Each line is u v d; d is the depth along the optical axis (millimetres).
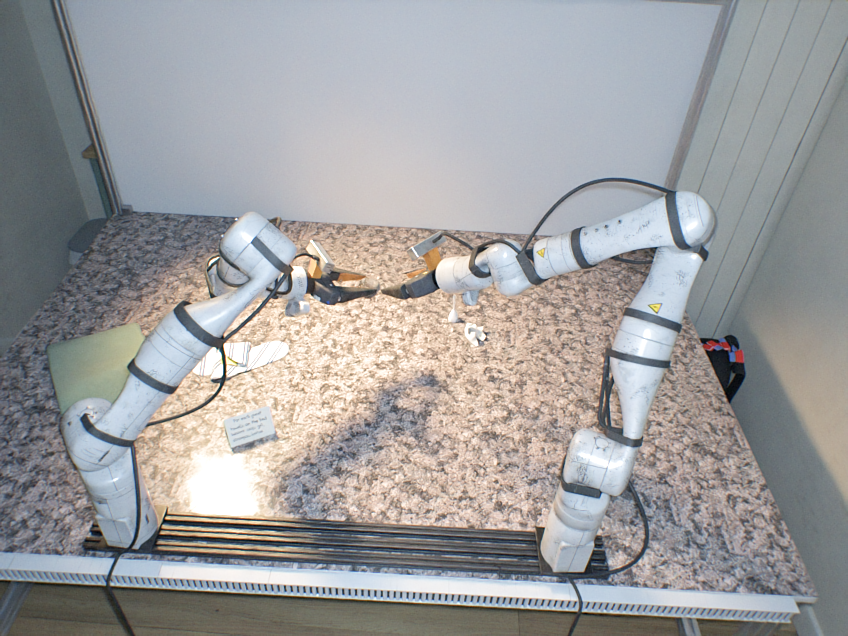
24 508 1319
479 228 2233
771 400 2221
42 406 1532
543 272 1140
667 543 1329
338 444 1487
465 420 1562
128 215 2211
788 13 1835
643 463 1487
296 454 1459
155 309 1830
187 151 2084
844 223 1897
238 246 1021
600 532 1341
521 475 1444
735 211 2239
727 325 2560
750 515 1391
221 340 1075
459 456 1477
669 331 1023
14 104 2534
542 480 1436
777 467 2152
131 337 1646
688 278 1049
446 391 1635
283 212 2217
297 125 2016
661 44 1828
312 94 1952
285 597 1957
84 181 3011
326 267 1404
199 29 1843
